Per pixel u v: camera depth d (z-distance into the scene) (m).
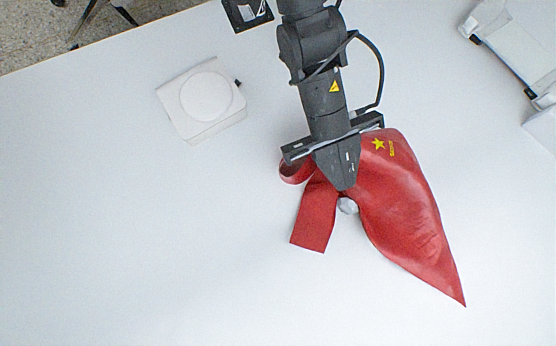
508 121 0.578
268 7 0.655
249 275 0.518
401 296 0.503
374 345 0.486
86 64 0.635
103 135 0.592
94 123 0.600
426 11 0.647
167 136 0.588
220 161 0.572
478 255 0.517
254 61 0.626
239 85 0.607
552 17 0.635
